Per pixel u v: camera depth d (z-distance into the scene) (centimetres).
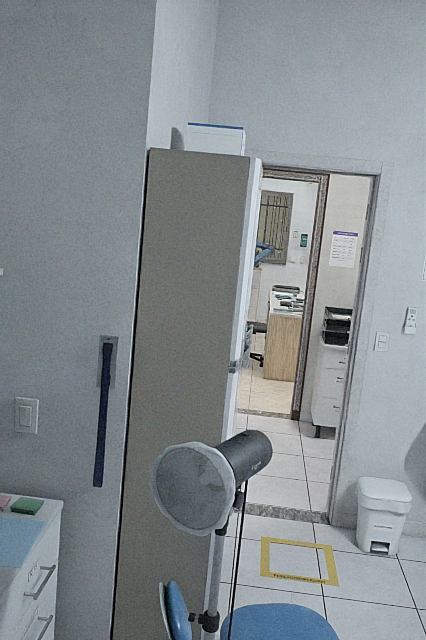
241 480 141.5
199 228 193.0
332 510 382.7
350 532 378.0
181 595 200.0
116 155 189.9
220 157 189.0
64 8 184.1
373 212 352.2
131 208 192.2
